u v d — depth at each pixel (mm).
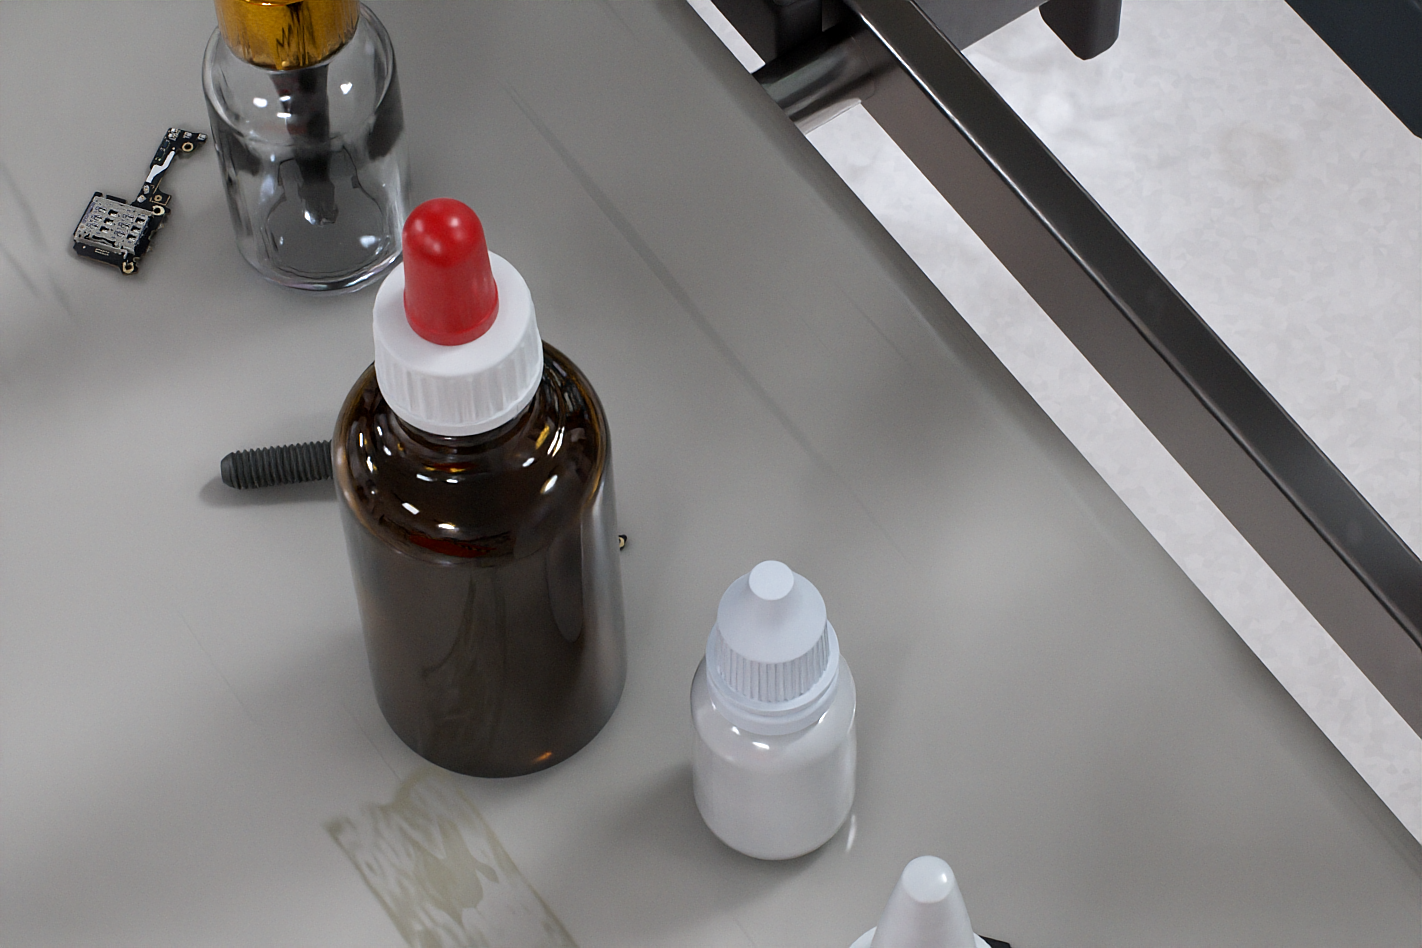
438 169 648
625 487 618
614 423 623
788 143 651
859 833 588
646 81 655
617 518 615
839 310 633
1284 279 1591
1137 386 667
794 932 580
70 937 582
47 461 622
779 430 622
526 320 518
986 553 611
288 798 592
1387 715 1494
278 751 596
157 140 651
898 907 472
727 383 627
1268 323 1581
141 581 611
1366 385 1566
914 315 632
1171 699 598
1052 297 678
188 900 584
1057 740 595
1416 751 1487
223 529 615
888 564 610
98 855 588
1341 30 601
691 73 656
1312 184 1613
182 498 618
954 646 603
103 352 631
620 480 618
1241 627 1514
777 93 689
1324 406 1561
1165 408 661
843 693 559
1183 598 608
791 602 536
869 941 501
